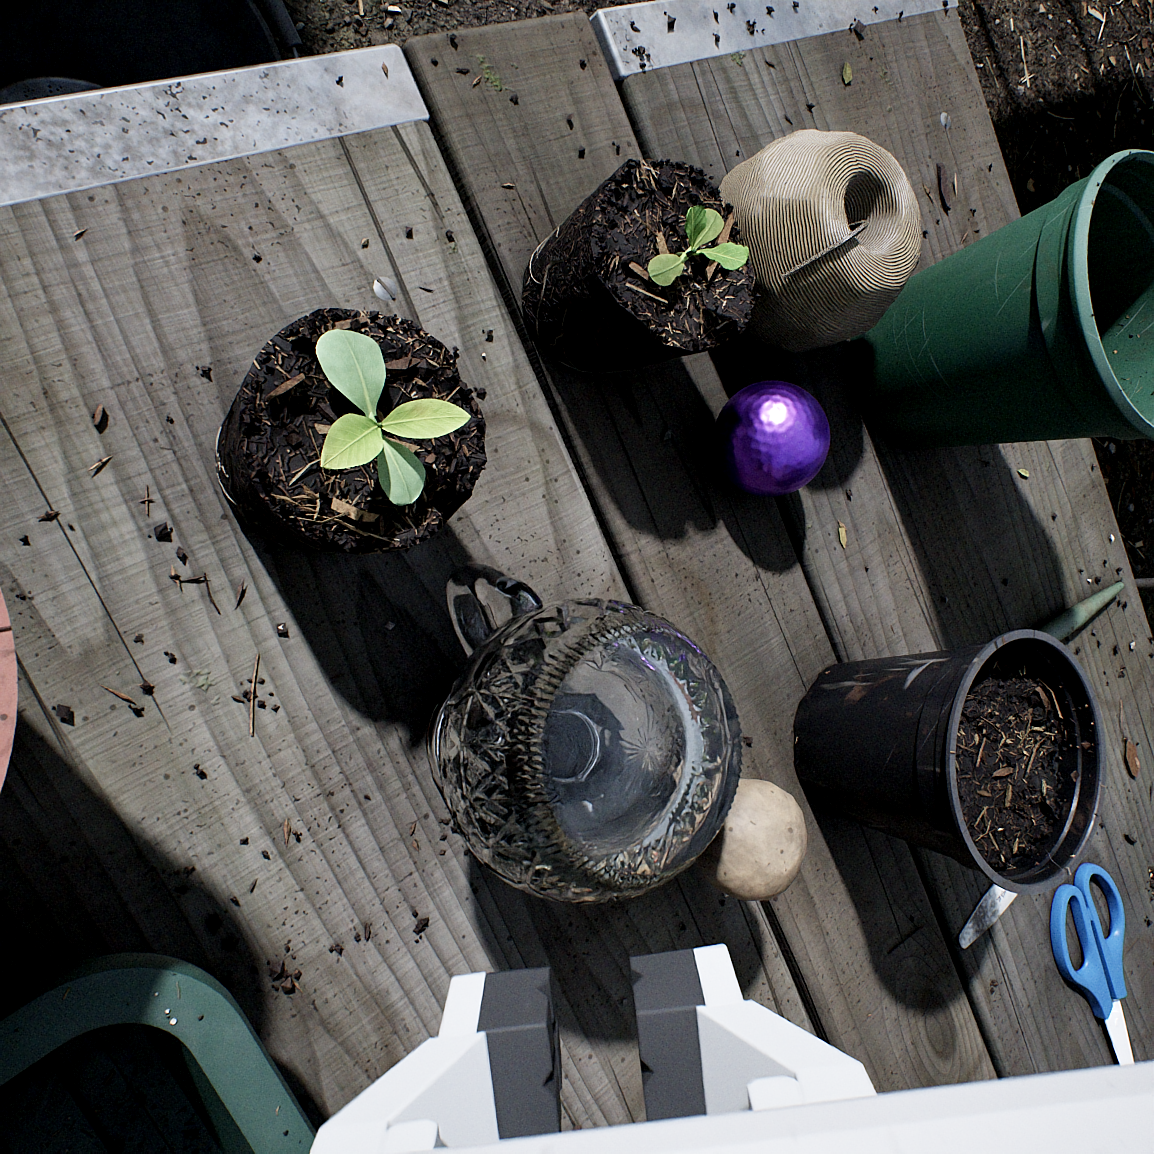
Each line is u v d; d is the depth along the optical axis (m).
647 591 0.342
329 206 0.285
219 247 0.267
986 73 1.833
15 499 0.237
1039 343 0.324
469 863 0.298
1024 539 0.469
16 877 0.232
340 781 0.277
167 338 0.258
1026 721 0.349
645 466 0.344
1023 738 0.342
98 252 0.250
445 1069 0.116
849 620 0.398
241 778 0.262
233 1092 0.206
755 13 0.388
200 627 0.259
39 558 0.239
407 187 0.300
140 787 0.248
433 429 0.223
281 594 0.271
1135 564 2.031
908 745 0.319
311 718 0.274
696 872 0.346
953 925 0.423
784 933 0.370
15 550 0.236
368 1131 0.106
